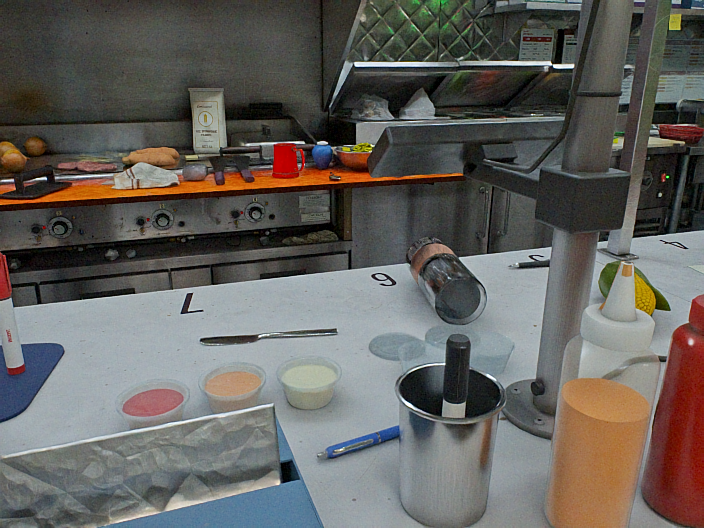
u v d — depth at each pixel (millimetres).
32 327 755
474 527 432
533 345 712
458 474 410
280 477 402
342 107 2874
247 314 796
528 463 502
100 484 364
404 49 2932
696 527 428
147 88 2602
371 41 2865
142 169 1898
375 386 620
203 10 2580
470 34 3021
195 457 383
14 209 1609
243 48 2684
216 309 812
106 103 2569
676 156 2785
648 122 962
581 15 459
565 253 509
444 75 2683
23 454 350
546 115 3023
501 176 582
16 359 629
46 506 355
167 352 691
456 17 2968
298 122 2640
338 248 2235
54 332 741
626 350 369
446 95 2944
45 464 354
